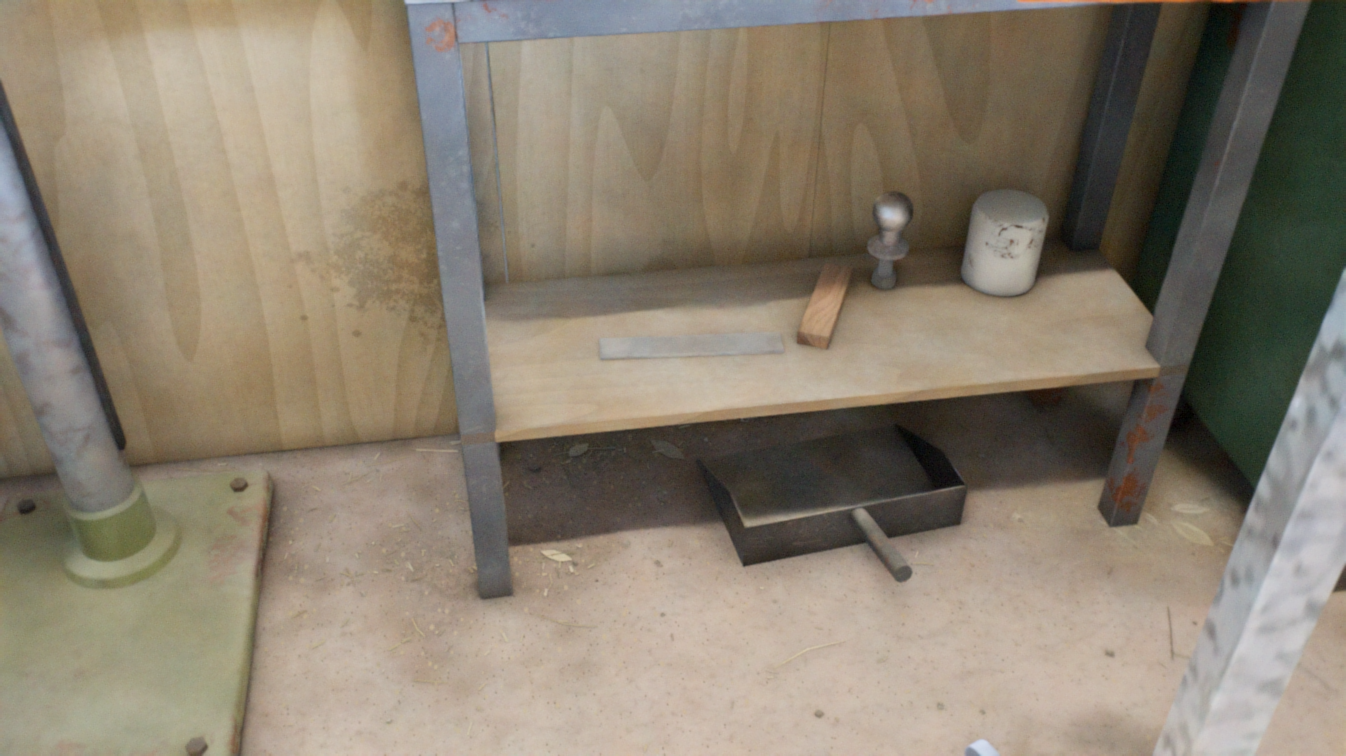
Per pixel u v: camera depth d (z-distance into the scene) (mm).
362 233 1586
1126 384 1910
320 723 1417
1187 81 1643
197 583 1529
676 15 1142
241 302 1620
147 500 1551
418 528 1660
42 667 1429
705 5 1140
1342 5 1307
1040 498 1710
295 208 1551
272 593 1570
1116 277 1650
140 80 1426
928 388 1466
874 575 1598
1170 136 1690
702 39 1501
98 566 1525
